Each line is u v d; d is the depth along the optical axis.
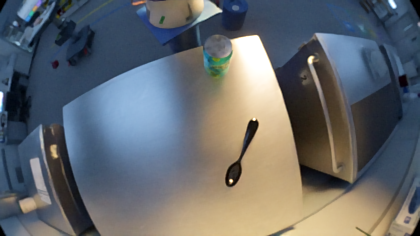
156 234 0.352
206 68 0.350
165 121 0.380
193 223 0.355
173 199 0.363
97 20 1.541
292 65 0.656
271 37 1.442
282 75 0.791
